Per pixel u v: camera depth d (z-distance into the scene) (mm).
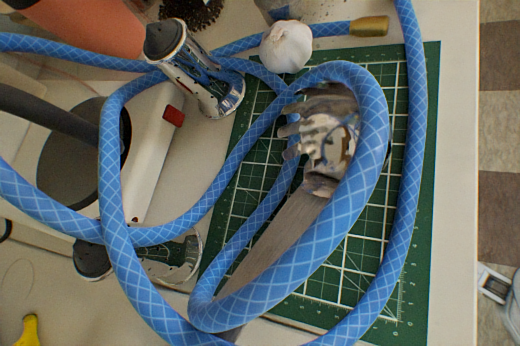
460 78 232
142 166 277
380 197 223
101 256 187
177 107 307
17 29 449
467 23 243
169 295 266
